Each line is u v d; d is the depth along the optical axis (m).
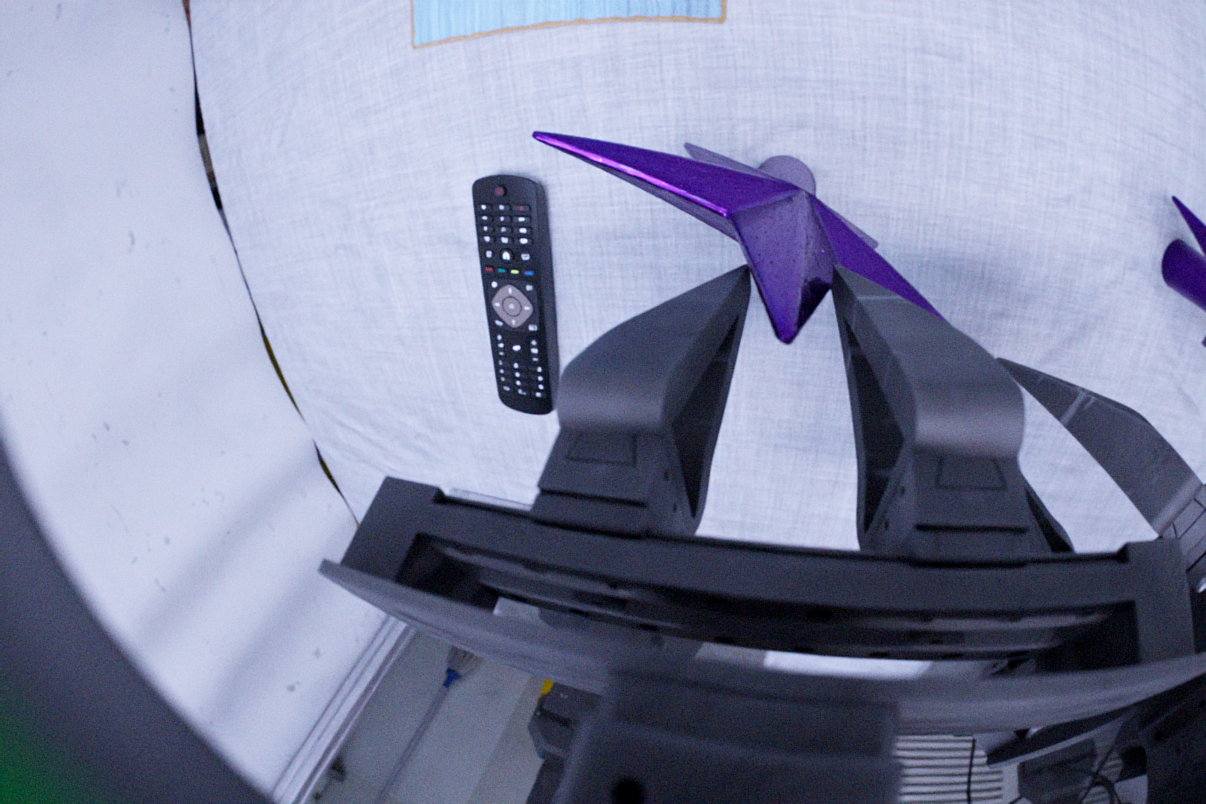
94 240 0.269
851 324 0.106
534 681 1.913
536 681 1.913
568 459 0.080
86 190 0.245
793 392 0.320
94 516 0.289
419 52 0.260
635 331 0.094
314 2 0.248
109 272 0.293
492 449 0.458
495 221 0.296
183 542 0.392
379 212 0.346
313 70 0.285
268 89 0.304
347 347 0.451
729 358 0.120
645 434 0.079
